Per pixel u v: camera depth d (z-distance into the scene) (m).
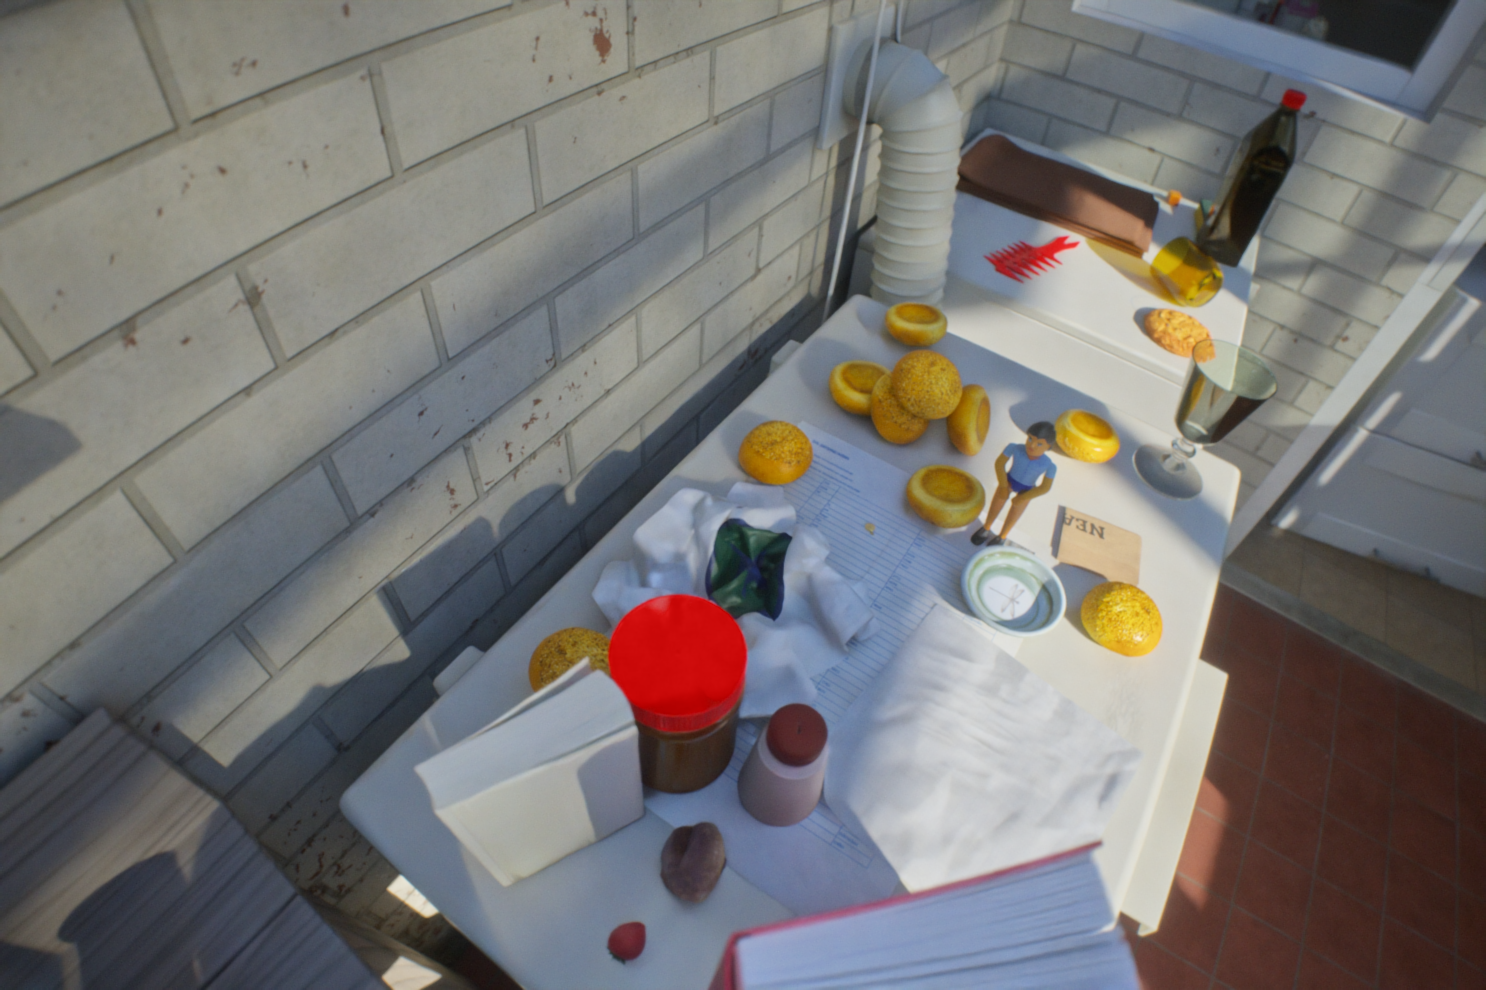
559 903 0.484
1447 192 0.982
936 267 0.933
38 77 0.251
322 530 0.513
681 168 0.667
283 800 0.603
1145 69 1.169
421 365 0.522
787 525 0.675
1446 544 1.618
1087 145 1.317
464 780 0.364
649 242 0.683
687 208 0.707
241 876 0.454
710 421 0.990
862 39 0.805
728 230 0.792
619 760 0.415
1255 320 1.306
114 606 0.392
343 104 0.375
